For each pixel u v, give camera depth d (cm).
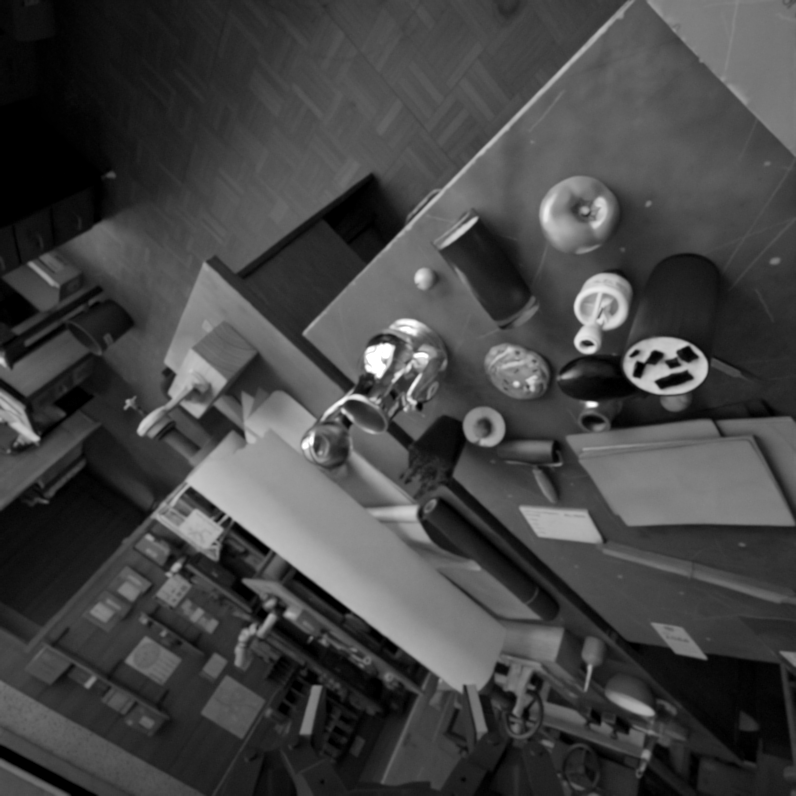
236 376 105.5
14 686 461.0
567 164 47.0
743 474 60.4
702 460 62.0
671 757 234.1
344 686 582.4
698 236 46.0
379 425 70.9
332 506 107.6
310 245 123.1
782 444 55.6
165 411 97.0
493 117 116.6
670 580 91.3
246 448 100.1
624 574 97.9
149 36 146.8
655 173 44.0
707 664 144.4
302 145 149.1
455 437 83.8
